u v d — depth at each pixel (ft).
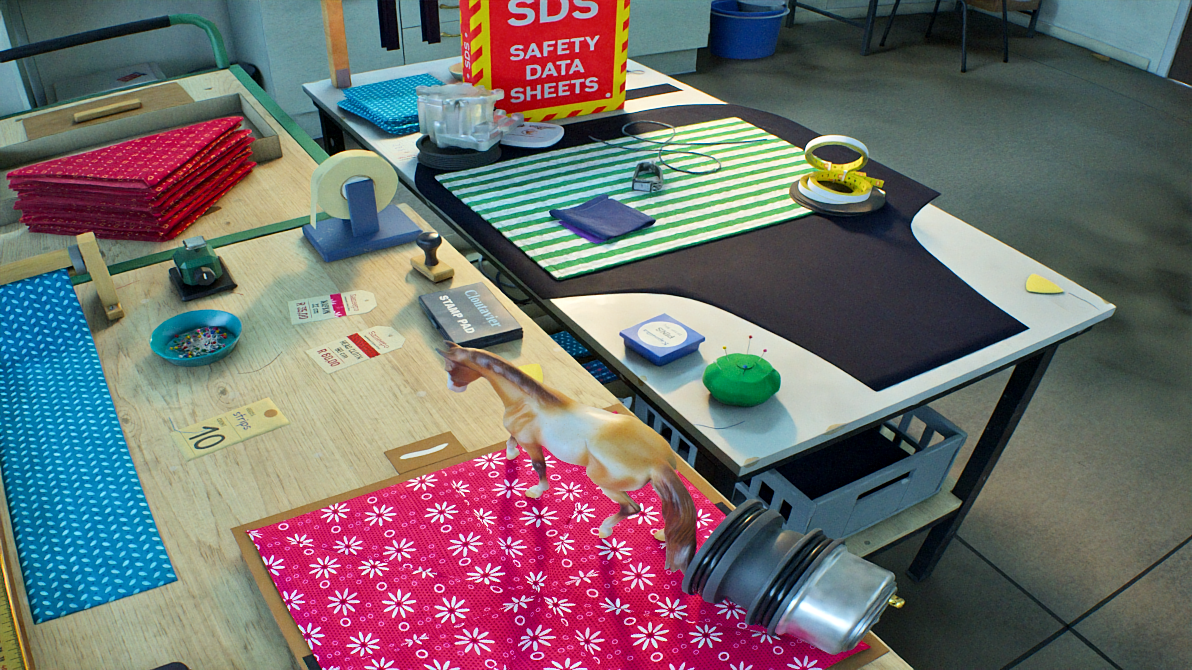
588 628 2.040
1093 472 5.946
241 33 9.982
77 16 9.305
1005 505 5.702
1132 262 8.389
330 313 3.170
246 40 9.865
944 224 4.058
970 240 3.942
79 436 2.606
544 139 4.592
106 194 3.570
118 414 2.701
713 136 4.762
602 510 2.350
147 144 3.807
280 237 3.612
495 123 4.350
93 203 3.589
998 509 5.673
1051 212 9.201
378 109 4.828
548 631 2.031
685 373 3.123
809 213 4.081
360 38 9.550
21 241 3.730
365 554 2.205
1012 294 3.582
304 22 9.097
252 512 2.390
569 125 4.873
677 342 3.158
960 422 6.391
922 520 4.485
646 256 3.734
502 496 2.383
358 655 1.953
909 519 4.493
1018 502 5.722
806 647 1.992
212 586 2.172
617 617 2.068
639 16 11.111
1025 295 3.578
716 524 2.312
